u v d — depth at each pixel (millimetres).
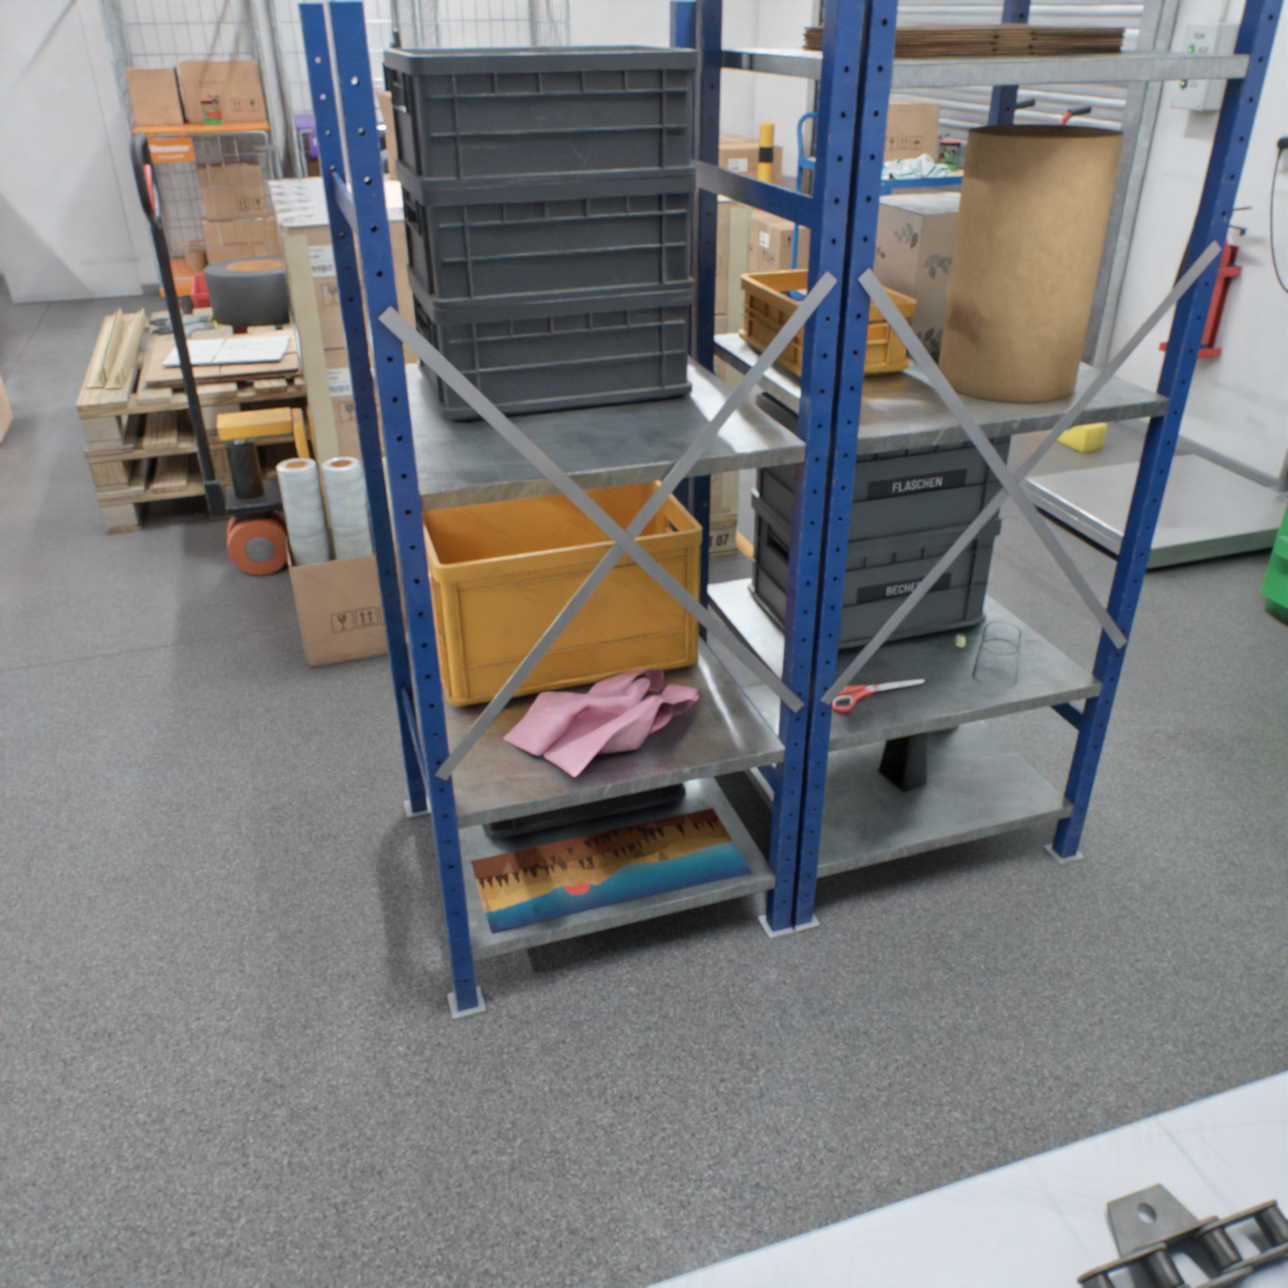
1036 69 1422
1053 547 1807
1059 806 2144
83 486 3981
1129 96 4074
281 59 5873
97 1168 1641
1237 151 1571
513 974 1965
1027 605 3155
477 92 1462
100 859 2236
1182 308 1692
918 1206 688
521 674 1601
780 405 2140
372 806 2379
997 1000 1907
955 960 1987
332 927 2067
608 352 1687
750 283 1952
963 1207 687
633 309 1668
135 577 3342
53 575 3357
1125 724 2633
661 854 2029
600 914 1897
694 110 1856
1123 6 4070
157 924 2077
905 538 2024
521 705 1955
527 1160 1648
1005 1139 1674
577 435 1612
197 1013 1892
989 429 1665
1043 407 1712
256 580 3320
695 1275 651
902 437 1622
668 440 1592
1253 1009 1887
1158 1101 1730
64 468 4138
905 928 2057
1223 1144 724
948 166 4906
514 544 2105
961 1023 1865
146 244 6527
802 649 1748
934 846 2075
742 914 2091
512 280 1591
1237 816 2334
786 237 5862
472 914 1899
